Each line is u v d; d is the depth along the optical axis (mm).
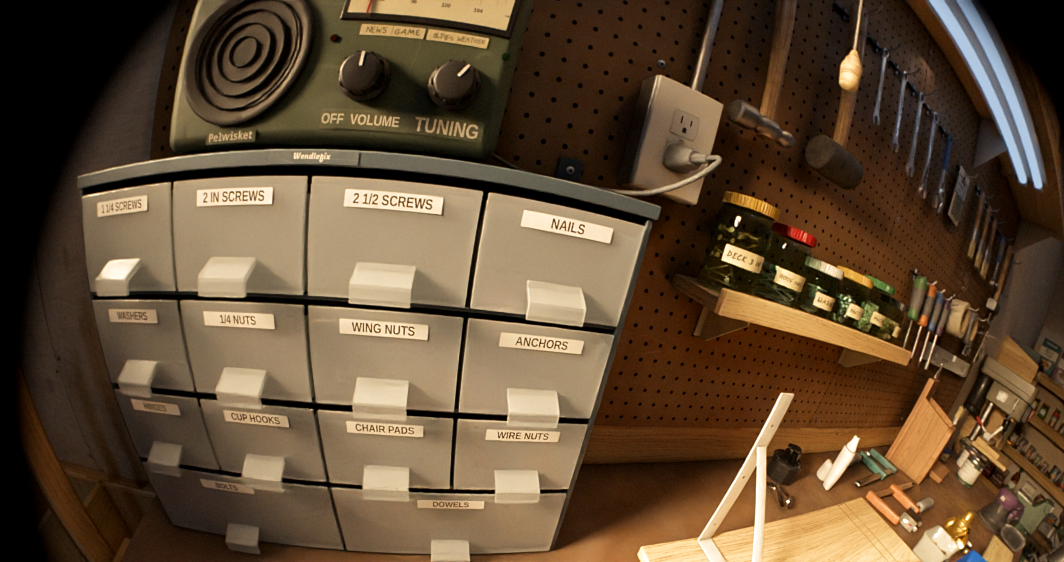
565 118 360
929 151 455
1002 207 653
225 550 300
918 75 389
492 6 191
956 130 471
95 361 296
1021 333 1352
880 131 445
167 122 202
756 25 328
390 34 182
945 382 998
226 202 177
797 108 404
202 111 150
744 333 583
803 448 829
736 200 394
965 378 1082
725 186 447
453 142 245
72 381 280
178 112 141
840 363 700
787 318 439
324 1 147
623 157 395
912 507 673
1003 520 638
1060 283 1427
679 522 558
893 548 541
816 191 482
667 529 539
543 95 341
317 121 200
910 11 308
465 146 250
